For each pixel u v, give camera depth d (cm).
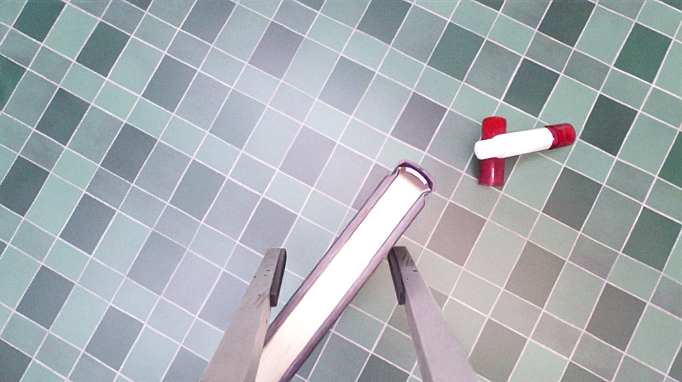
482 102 35.1
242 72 36.3
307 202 34.9
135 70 36.7
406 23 36.1
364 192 34.7
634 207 33.7
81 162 36.1
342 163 35.1
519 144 31.3
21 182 36.1
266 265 15.5
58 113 36.6
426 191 14.9
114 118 36.3
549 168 34.3
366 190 34.8
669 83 34.6
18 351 34.6
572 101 34.8
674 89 34.5
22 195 36.0
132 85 36.6
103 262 35.1
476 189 34.4
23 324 34.8
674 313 32.7
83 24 37.4
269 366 14.5
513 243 33.8
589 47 35.2
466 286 33.6
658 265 33.1
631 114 34.5
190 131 35.9
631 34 35.2
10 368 34.5
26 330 34.8
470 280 33.6
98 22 37.3
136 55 36.9
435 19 36.0
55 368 34.3
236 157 35.5
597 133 34.4
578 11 35.6
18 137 36.5
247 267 34.5
